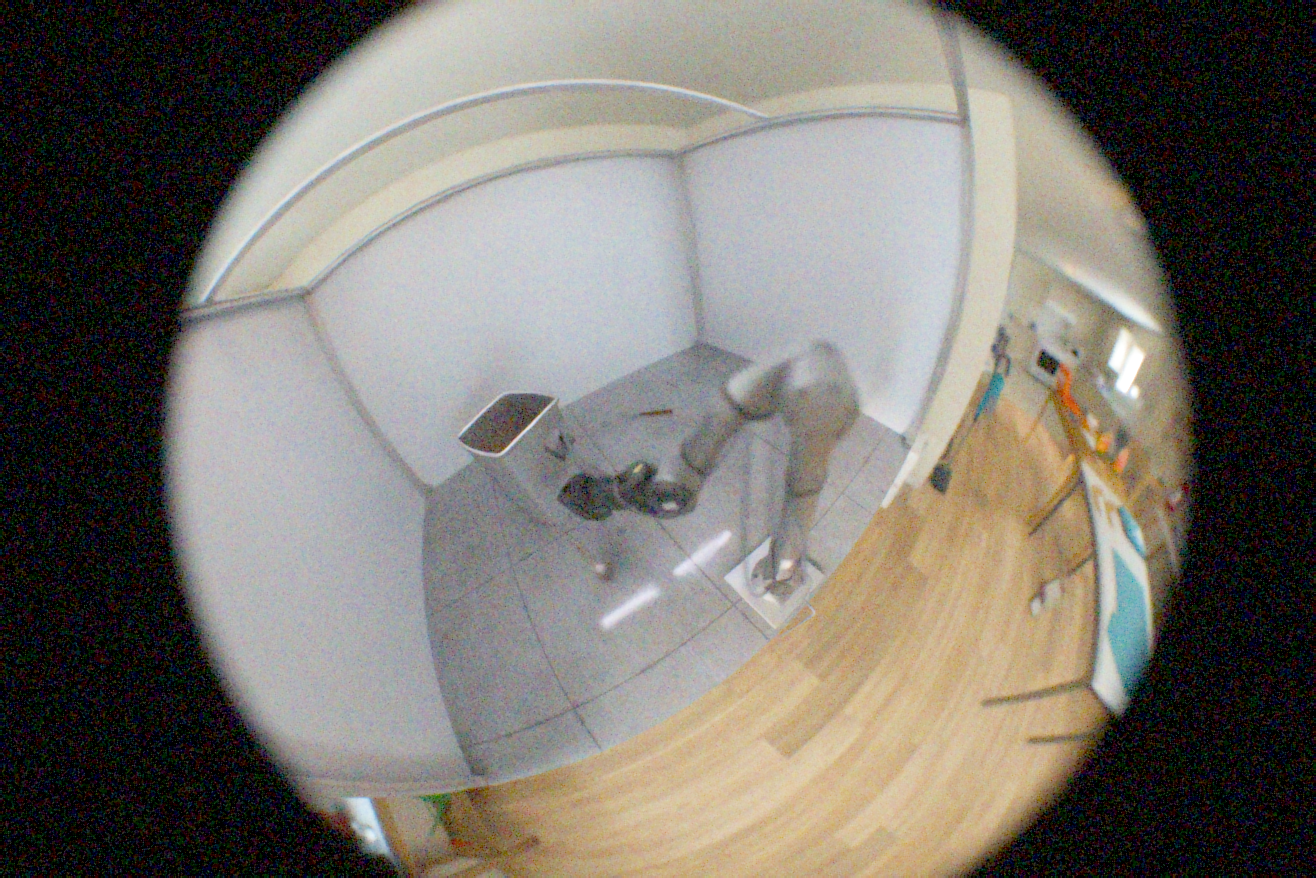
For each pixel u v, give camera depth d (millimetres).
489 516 743
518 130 602
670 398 1063
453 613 494
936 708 456
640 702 364
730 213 805
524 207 603
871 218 449
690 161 730
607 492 428
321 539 214
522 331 871
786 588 396
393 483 642
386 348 534
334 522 280
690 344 1404
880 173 326
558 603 532
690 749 673
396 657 264
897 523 1283
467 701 317
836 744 547
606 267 930
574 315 968
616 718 338
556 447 432
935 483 1348
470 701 319
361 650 177
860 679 753
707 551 596
